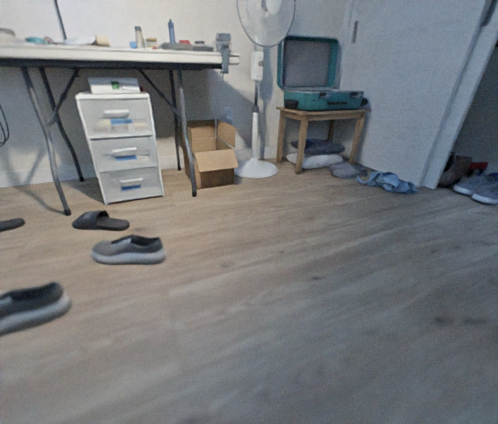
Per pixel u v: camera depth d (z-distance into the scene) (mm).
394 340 700
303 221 1273
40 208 1370
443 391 587
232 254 1032
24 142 1566
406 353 667
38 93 1487
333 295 843
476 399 573
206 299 823
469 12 1277
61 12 1372
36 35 1376
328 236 1155
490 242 1125
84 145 1693
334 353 666
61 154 1667
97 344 683
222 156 1545
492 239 1146
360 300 825
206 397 572
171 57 1127
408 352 670
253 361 645
